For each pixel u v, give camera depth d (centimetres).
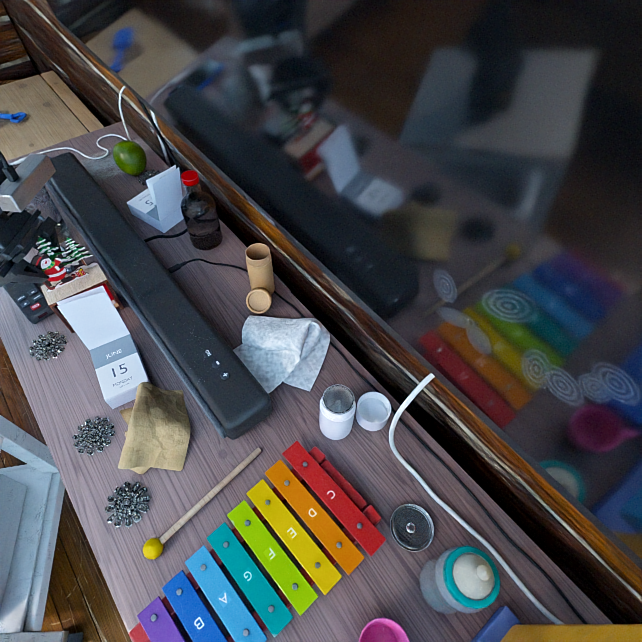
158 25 38.9
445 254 24.5
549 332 21.3
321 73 23.5
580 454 25.9
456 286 25.6
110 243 77.9
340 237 35.0
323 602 51.3
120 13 45.8
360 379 69.0
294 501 55.1
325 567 50.7
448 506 57.3
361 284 37.5
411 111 19.7
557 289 19.1
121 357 67.3
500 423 32.1
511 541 55.0
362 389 67.9
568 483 29.3
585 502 29.0
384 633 49.3
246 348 71.6
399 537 55.4
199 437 63.1
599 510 28.1
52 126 140.7
